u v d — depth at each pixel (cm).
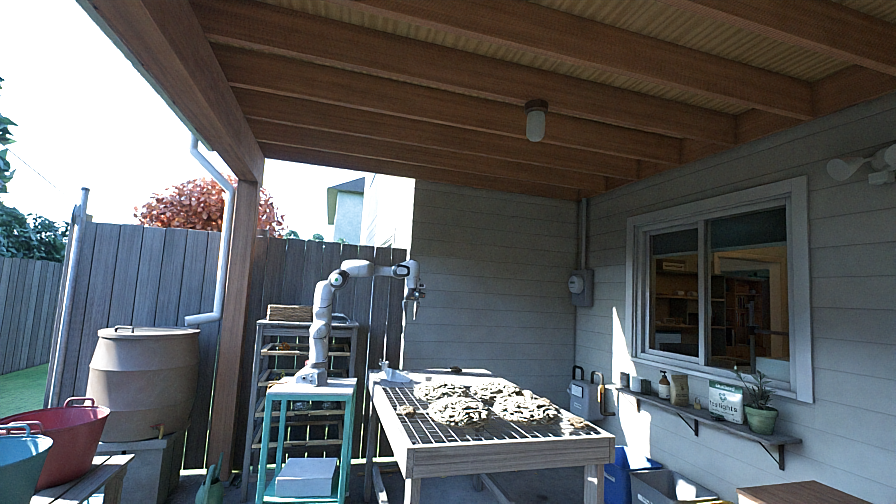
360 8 145.8
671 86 186.1
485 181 374.2
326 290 250.8
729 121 247.0
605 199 368.0
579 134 263.0
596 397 339.9
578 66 206.7
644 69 178.6
